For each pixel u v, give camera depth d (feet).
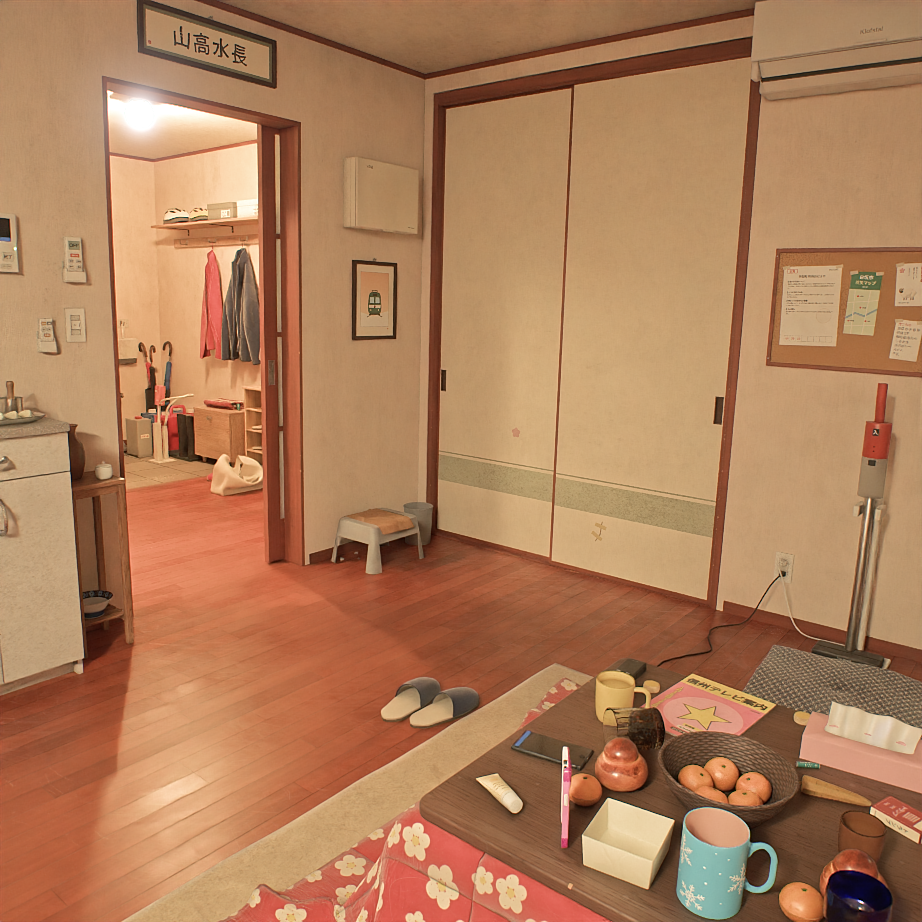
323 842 5.966
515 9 9.953
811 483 9.967
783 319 9.890
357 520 12.412
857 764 4.862
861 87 8.868
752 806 4.123
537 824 4.351
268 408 11.963
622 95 10.888
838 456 9.718
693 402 10.851
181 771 6.870
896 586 9.484
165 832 6.060
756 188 9.903
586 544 12.244
